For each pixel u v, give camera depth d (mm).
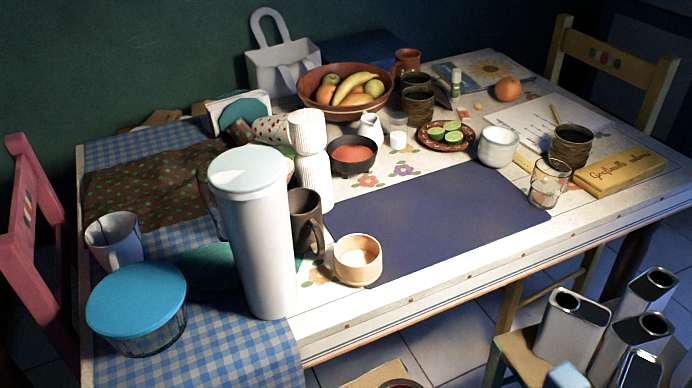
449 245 921
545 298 1758
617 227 1024
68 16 1654
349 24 2105
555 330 1004
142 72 1857
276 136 1145
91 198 1055
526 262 945
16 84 1703
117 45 1768
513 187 1050
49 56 1697
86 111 1852
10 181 1879
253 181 632
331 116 1226
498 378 1177
